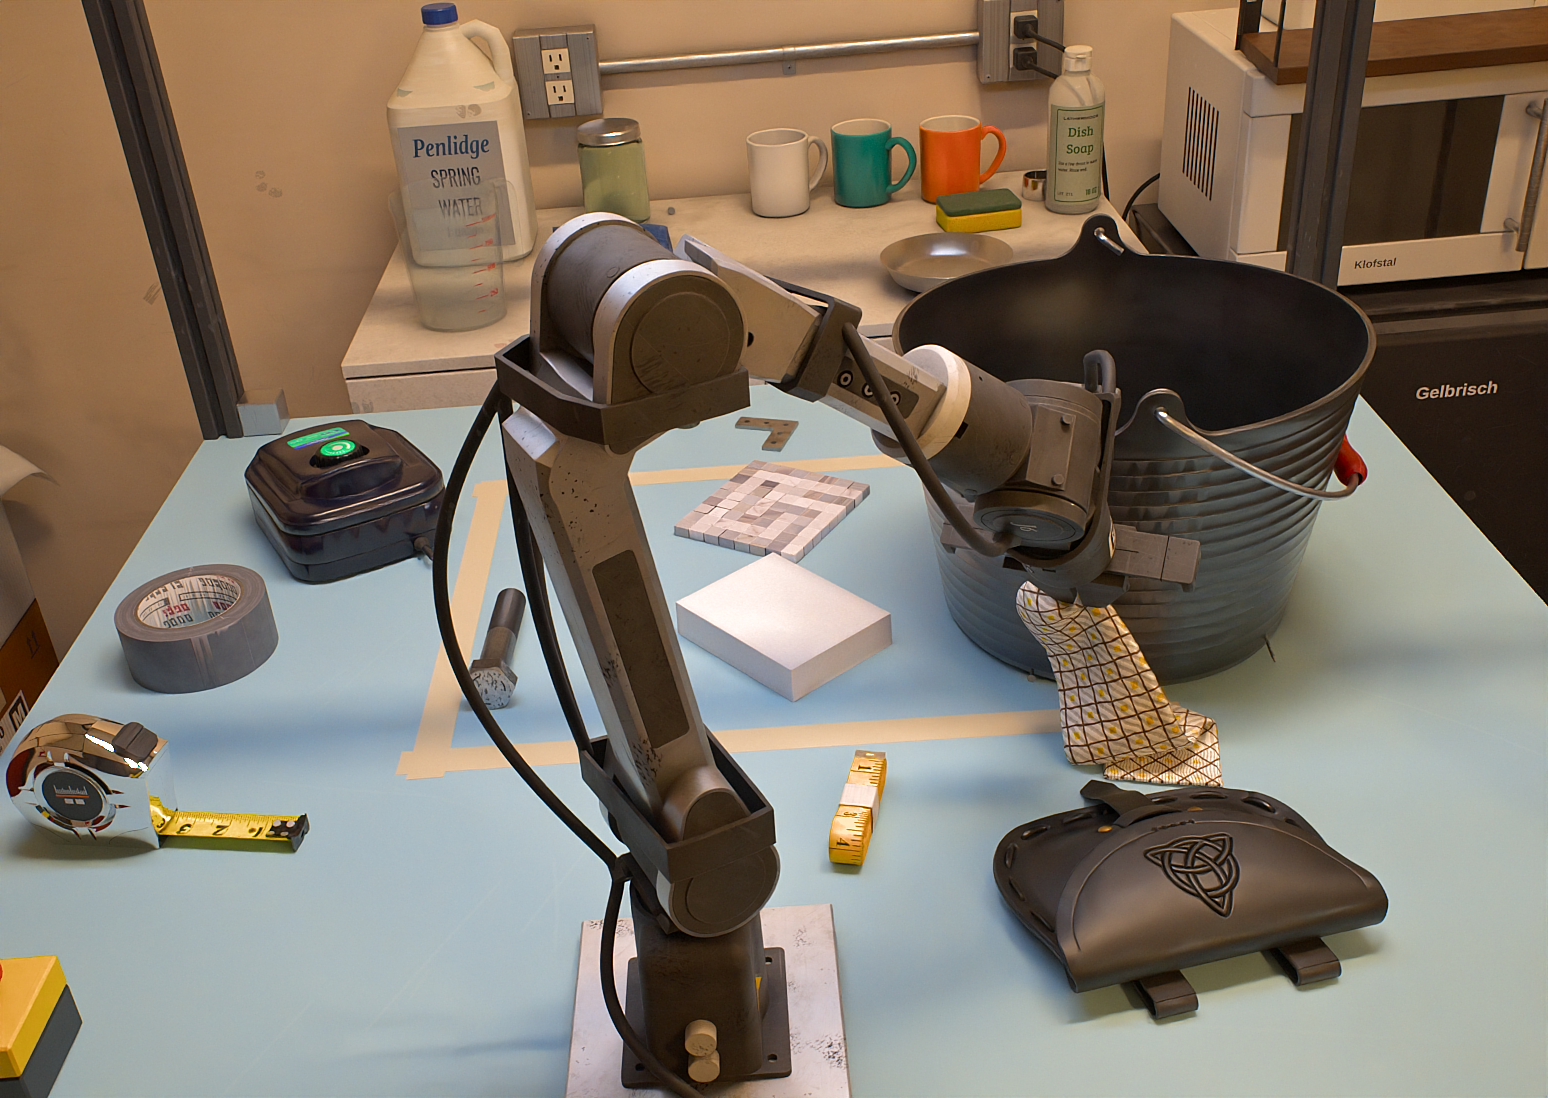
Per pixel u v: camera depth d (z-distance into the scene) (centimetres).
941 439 73.2
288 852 102.1
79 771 99.9
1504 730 104.9
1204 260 122.1
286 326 219.9
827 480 140.2
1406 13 175.4
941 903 94.0
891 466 143.8
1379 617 117.3
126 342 220.0
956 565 113.2
